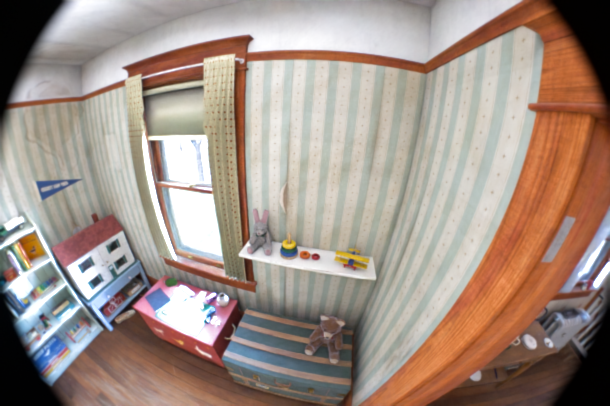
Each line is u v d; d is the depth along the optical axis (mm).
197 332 1179
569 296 1014
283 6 728
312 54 807
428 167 740
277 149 1049
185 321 1238
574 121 138
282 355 1111
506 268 270
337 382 951
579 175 146
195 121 1080
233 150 1045
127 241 1747
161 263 1730
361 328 1392
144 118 1126
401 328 720
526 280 228
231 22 790
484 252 363
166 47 880
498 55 298
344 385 938
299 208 1171
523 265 231
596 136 113
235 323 1517
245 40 802
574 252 183
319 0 693
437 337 435
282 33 792
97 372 915
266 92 932
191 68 905
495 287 287
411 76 777
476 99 415
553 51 144
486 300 302
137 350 1257
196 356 1387
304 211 1173
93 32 622
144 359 1207
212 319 1309
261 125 1009
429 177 724
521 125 266
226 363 1040
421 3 600
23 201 741
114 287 1435
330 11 712
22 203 733
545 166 202
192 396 1057
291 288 1468
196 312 1334
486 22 288
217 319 1318
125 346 1244
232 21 787
